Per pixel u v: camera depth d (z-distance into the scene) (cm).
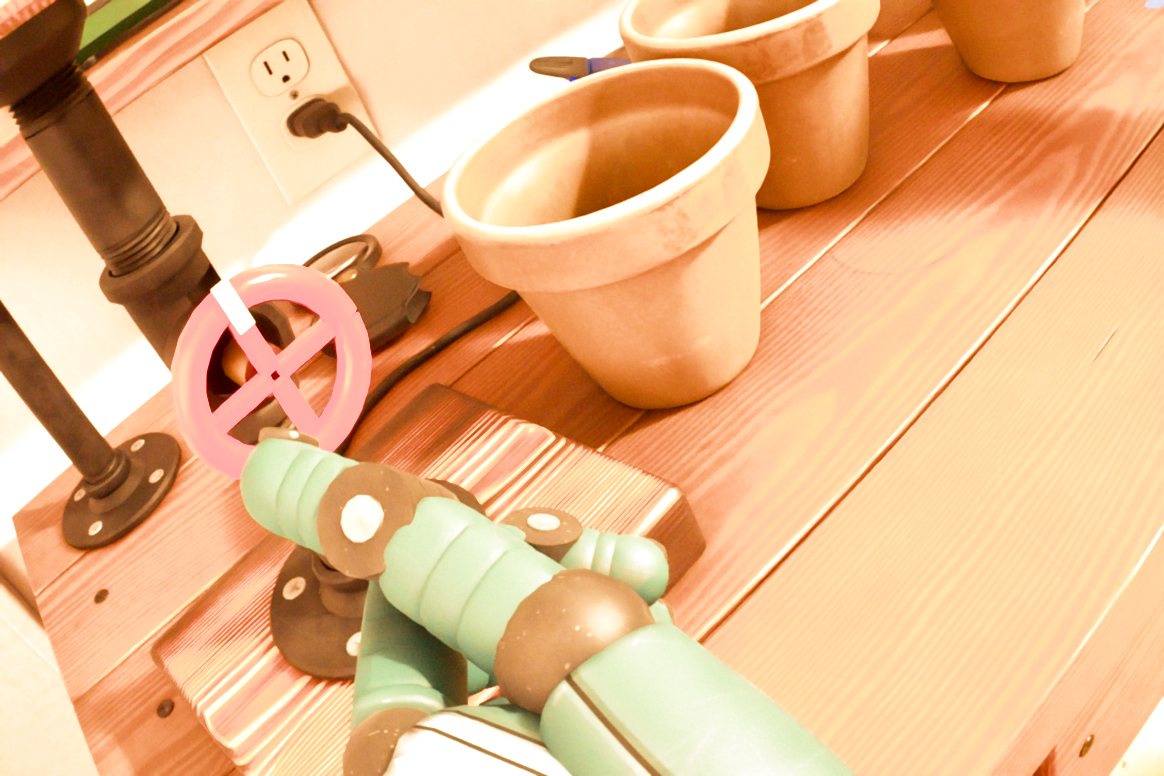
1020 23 43.2
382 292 50.1
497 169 38.2
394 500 12.1
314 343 22.8
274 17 54.5
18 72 19.4
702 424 36.8
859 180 45.0
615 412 39.2
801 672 27.6
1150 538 25.8
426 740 10.4
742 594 30.6
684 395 37.2
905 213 41.8
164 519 45.5
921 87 49.5
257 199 58.2
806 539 31.1
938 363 34.5
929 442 32.0
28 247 50.5
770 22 36.9
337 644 29.4
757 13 46.3
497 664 11.0
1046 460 29.5
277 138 57.2
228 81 54.2
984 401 32.3
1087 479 28.3
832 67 39.3
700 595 31.1
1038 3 42.2
